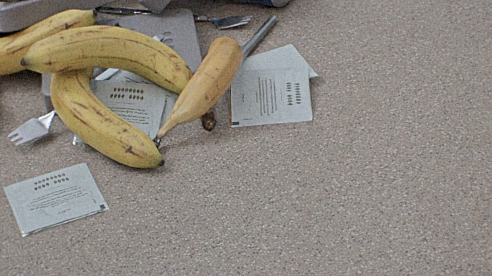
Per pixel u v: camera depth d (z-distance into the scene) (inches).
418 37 47.03
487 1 48.78
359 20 48.53
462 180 39.51
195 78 42.24
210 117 42.94
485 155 40.48
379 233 37.76
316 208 39.08
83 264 37.94
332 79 45.19
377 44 46.90
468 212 38.16
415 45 46.57
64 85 42.42
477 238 37.11
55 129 44.28
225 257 37.55
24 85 46.99
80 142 42.83
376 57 46.14
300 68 45.10
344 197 39.40
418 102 43.41
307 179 40.37
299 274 36.58
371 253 37.04
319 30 48.19
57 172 41.90
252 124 43.26
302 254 37.31
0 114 45.47
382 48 46.63
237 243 38.04
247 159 41.61
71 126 41.92
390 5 49.26
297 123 43.08
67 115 41.87
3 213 40.48
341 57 46.38
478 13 48.08
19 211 40.39
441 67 45.13
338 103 43.85
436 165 40.30
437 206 38.56
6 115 45.37
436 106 43.09
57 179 41.50
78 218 39.80
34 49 41.76
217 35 48.65
